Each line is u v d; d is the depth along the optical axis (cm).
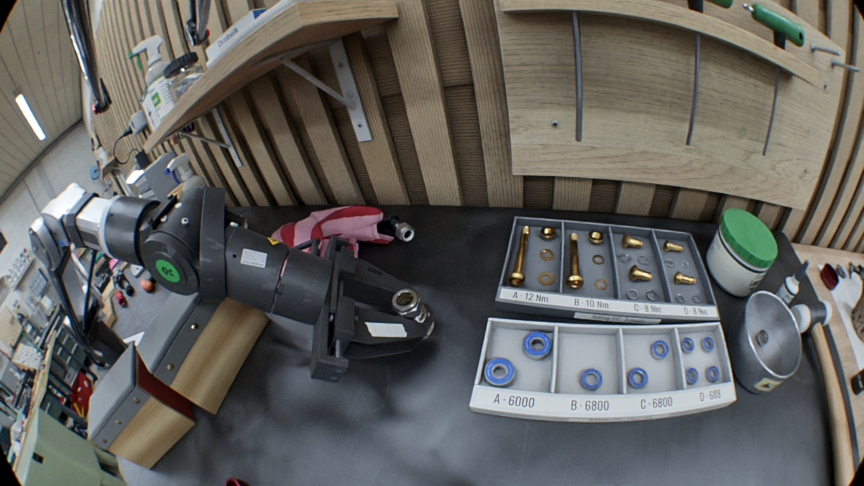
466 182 41.3
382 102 36.3
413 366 23.8
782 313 11.2
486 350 22.7
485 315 26.5
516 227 34.9
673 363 16.7
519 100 25.7
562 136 26.6
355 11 18.7
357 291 24.7
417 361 24.1
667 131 21.0
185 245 13.9
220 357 23.2
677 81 17.2
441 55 29.2
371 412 20.8
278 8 14.4
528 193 39.0
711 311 17.3
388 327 21.5
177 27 29.7
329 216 42.3
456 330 25.9
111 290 49.0
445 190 41.3
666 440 12.4
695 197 26.7
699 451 10.0
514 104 26.1
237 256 16.3
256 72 27.7
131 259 12.6
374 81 33.7
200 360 20.5
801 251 16.6
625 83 20.1
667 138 21.5
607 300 22.5
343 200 49.9
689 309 18.6
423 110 33.6
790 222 18.0
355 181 47.2
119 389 11.9
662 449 12.0
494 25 23.8
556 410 16.7
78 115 105.3
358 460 17.5
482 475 15.3
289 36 15.5
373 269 26.8
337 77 33.4
